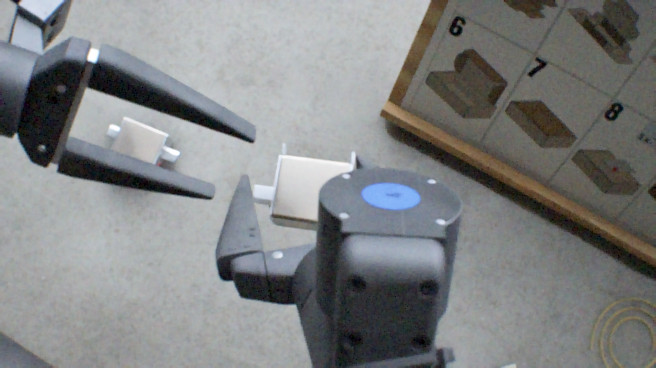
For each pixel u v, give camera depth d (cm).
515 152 70.4
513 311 71.6
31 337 70.8
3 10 77.5
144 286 71.9
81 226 73.0
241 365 70.5
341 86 75.8
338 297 25.8
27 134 43.5
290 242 72.8
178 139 74.7
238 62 76.3
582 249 72.8
